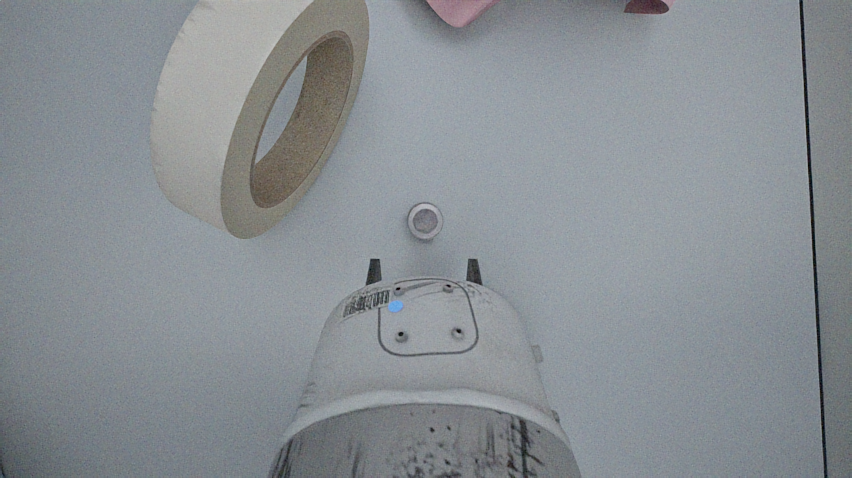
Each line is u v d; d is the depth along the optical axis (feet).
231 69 0.325
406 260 0.722
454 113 0.696
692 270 0.747
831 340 0.749
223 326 0.722
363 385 0.291
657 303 0.751
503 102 0.697
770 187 0.735
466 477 0.198
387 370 0.299
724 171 0.727
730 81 0.709
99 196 0.687
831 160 0.694
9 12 0.648
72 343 0.714
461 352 0.315
